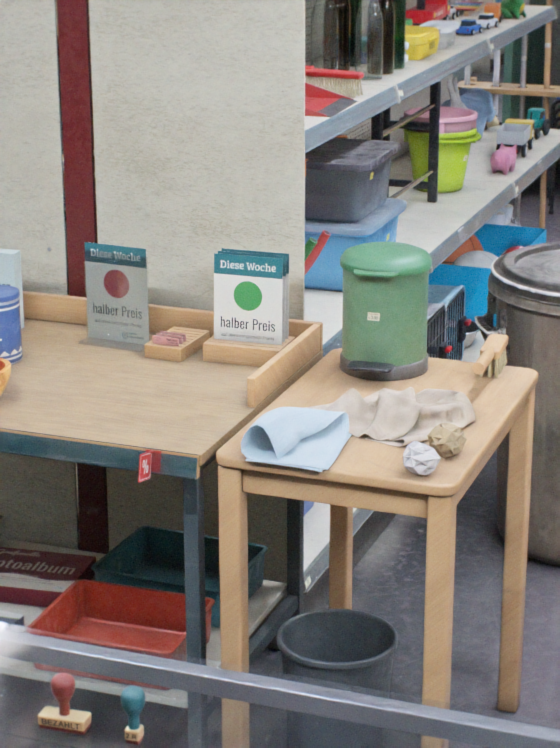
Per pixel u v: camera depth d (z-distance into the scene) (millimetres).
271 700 1882
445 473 2888
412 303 3321
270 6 3440
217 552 3754
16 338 3482
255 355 3467
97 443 3068
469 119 5220
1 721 3601
